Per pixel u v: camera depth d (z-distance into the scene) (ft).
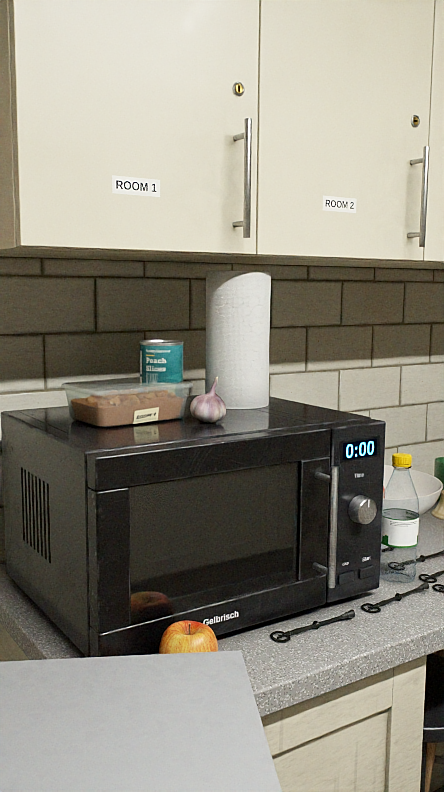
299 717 3.253
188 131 3.559
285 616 3.710
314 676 3.180
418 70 4.319
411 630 3.568
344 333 5.657
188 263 4.846
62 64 3.192
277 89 3.805
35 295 4.320
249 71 3.702
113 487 3.013
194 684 1.929
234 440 3.316
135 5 3.338
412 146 4.368
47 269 4.339
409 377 6.103
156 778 1.559
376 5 4.090
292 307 5.354
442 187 4.546
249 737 1.703
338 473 3.488
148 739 1.693
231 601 3.415
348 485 3.728
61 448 3.263
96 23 3.251
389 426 6.046
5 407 4.307
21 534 3.834
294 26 3.814
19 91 3.109
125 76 3.353
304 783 3.357
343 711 3.401
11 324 4.265
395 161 4.309
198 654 2.087
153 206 3.508
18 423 3.745
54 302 4.388
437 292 6.159
